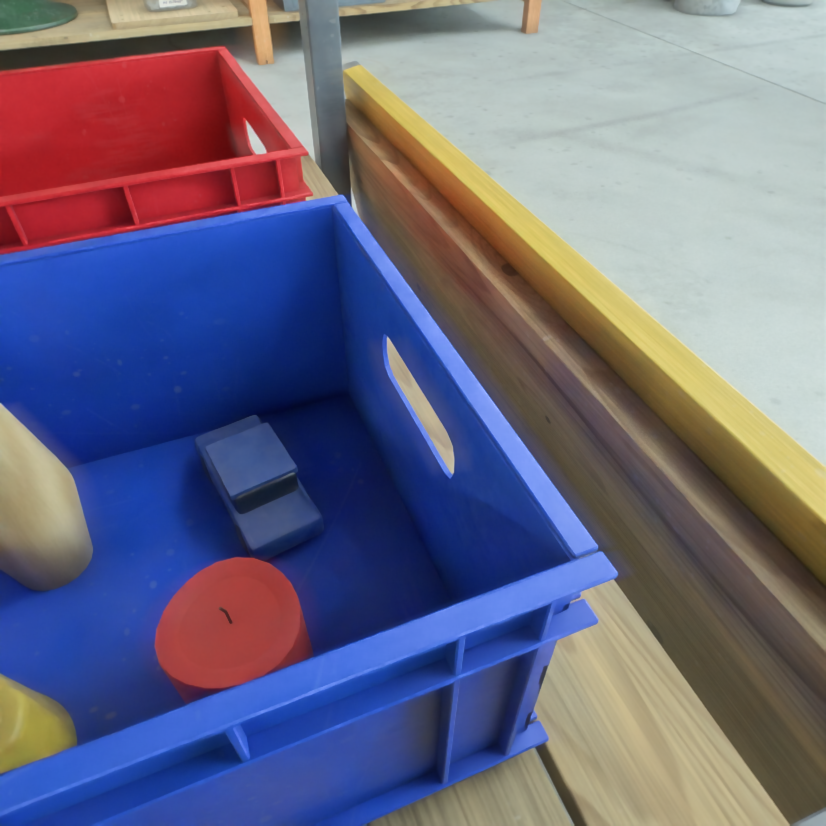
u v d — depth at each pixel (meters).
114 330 0.398
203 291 0.404
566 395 0.500
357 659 0.187
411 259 0.803
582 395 0.471
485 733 0.293
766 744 0.415
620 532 0.507
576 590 0.203
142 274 0.381
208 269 0.395
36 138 0.633
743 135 1.389
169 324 0.410
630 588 0.536
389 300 0.333
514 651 0.220
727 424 0.370
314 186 0.804
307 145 1.360
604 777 0.317
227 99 0.666
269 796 0.242
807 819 0.157
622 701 0.343
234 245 0.391
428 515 0.374
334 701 0.208
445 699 0.237
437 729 0.264
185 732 0.172
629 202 1.161
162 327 0.409
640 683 0.350
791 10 2.205
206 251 0.387
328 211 0.400
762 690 0.392
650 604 0.508
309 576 0.389
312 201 0.400
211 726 0.173
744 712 0.427
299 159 0.480
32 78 0.601
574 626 0.227
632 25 2.068
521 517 0.243
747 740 0.440
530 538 0.240
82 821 0.184
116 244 0.365
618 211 1.136
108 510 0.426
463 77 1.688
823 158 1.299
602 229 1.089
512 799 0.310
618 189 1.200
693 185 1.211
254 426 0.447
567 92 1.598
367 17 2.160
